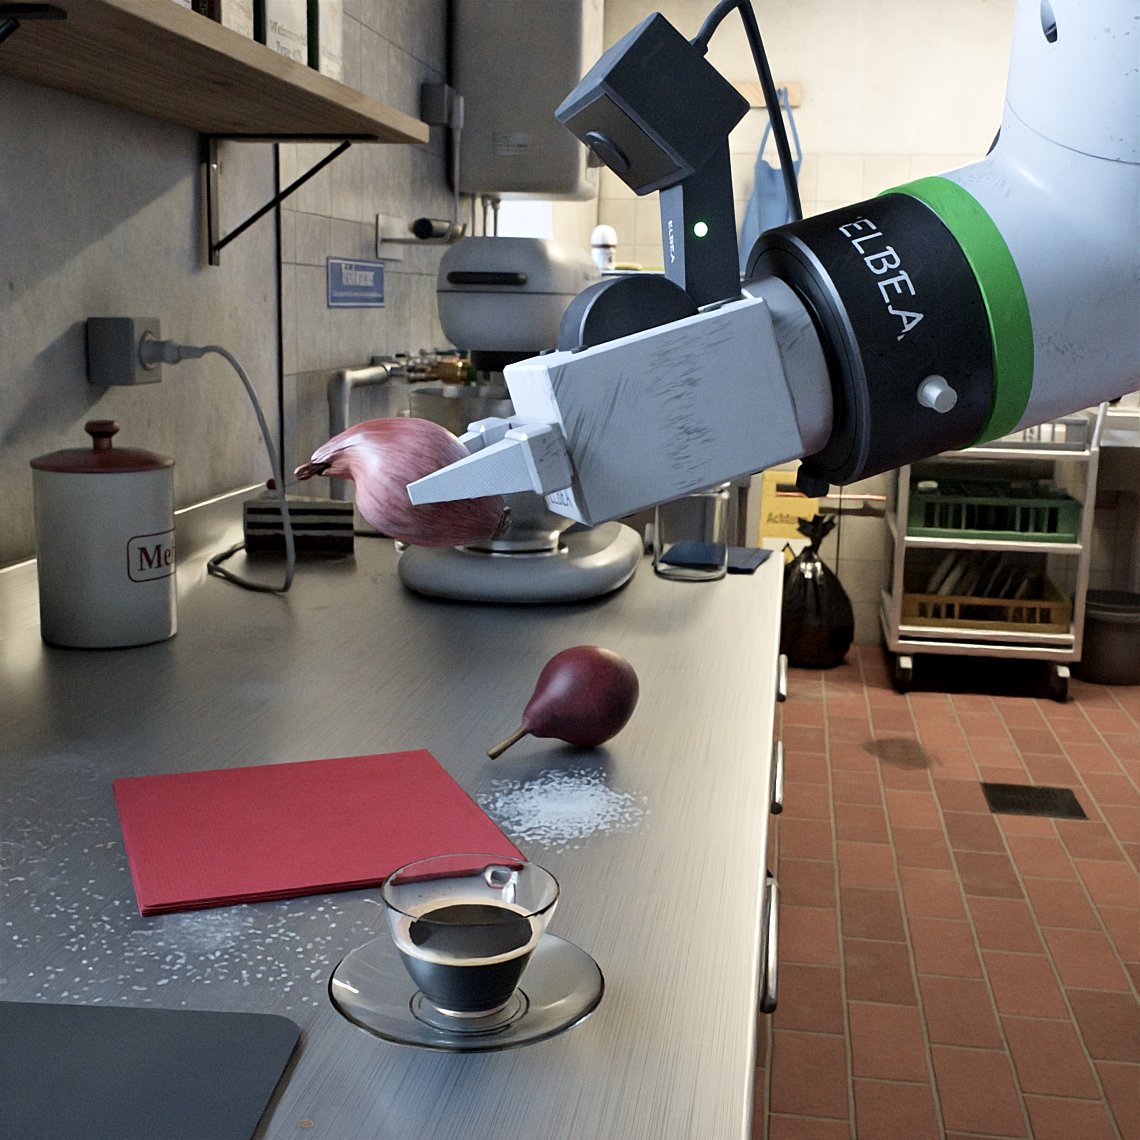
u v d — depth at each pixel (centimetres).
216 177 167.7
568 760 95.2
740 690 113.3
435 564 144.1
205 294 170.1
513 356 143.0
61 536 120.0
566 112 52.6
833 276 49.8
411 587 146.5
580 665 95.5
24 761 92.6
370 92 227.4
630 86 48.0
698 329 49.5
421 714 104.9
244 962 65.4
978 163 53.8
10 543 130.0
